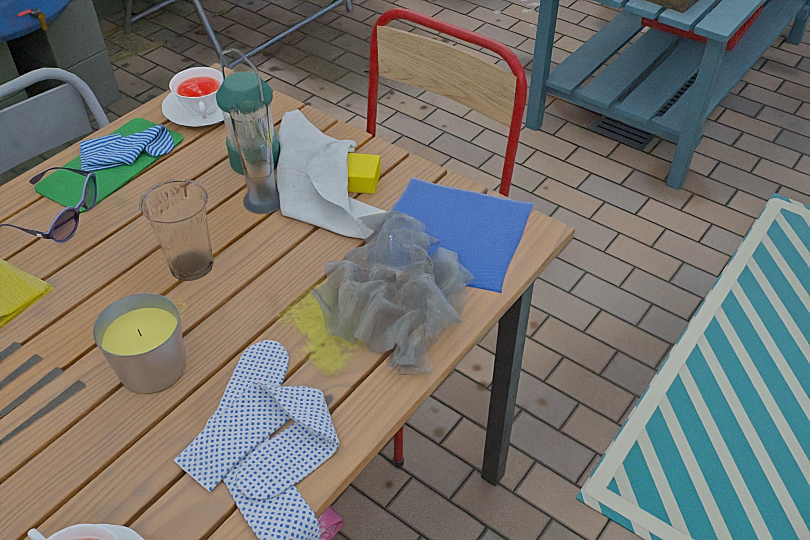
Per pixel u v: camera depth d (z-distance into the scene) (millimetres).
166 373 1073
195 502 979
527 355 2079
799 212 2456
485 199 1371
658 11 2210
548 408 1963
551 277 2274
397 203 1365
